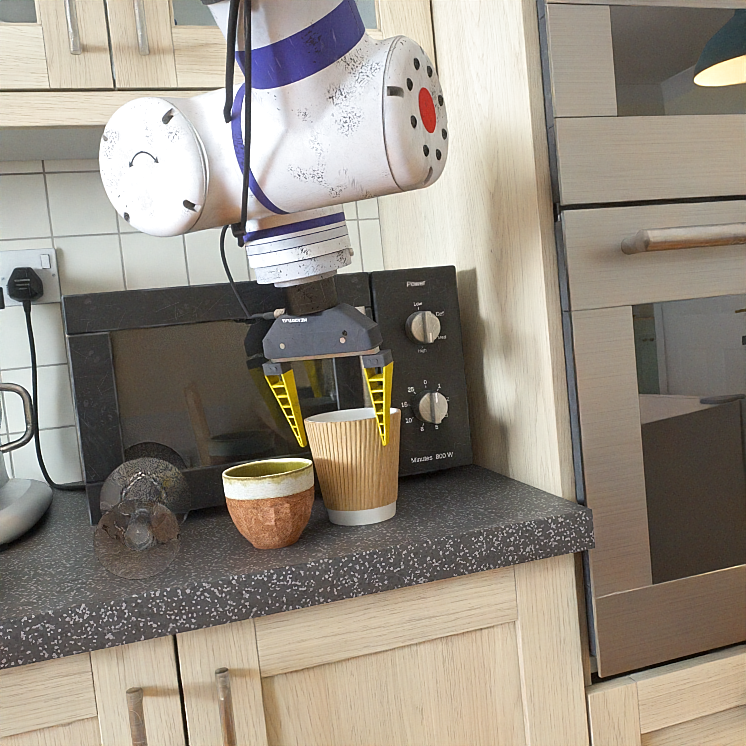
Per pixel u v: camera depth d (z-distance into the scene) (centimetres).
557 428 76.9
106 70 84.5
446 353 89.6
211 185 51.4
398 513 77.2
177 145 50.4
